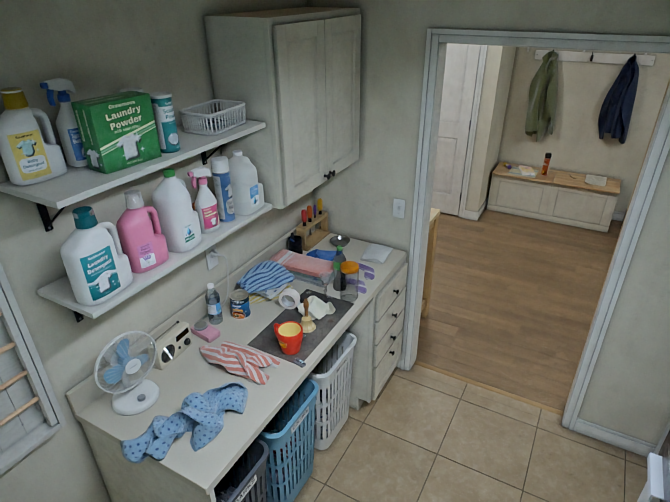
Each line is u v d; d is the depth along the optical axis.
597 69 4.720
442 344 3.473
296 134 2.058
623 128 4.771
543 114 5.008
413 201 2.662
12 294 1.411
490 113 4.690
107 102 1.370
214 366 1.982
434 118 2.426
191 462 1.589
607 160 5.026
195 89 1.933
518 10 2.026
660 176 2.042
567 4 1.936
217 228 1.902
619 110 4.637
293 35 1.873
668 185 2.043
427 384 3.131
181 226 1.696
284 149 2.000
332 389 2.499
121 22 1.585
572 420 2.771
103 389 1.681
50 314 1.604
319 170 2.312
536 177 5.100
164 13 1.722
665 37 1.823
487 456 2.658
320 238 2.929
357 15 2.277
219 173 1.855
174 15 1.762
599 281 4.182
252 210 2.028
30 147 1.324
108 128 1.394
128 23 1.608
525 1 2.000
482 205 5.357
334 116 2.318
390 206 2.748
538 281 4.188
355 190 2.815
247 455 2.120
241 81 1.925
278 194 2.088
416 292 2.927
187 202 1.689
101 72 1.564
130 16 1.608
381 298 2.531
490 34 2.101
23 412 1.592
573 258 4.528
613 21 1.889
